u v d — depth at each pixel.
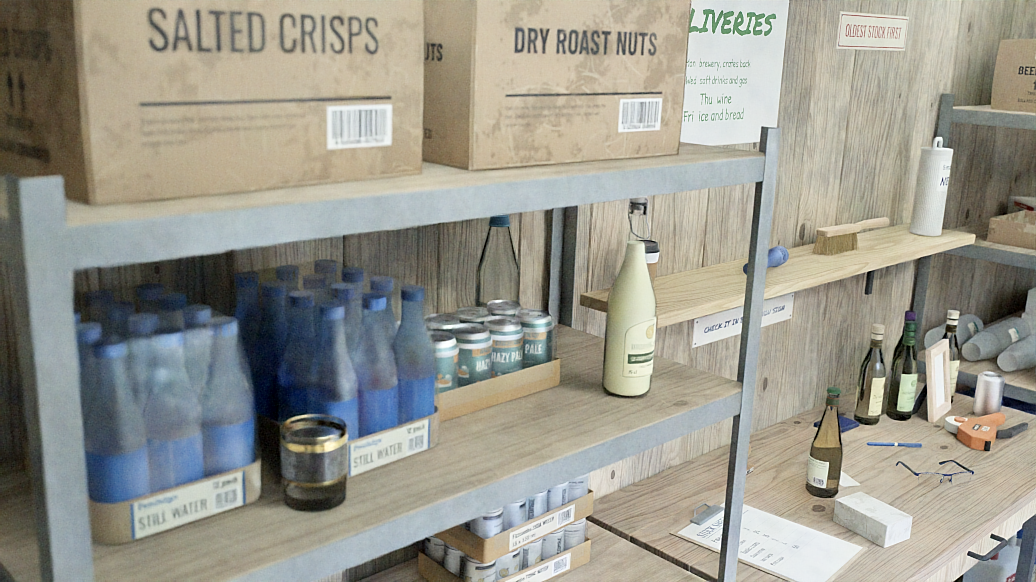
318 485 1.150
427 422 1.327
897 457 2.429
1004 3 3.088
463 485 1.243
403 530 1.165
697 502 2.157
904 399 2.646
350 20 1.067
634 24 1.366
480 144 1.234
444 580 1.693
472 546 1.628
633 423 1.462
